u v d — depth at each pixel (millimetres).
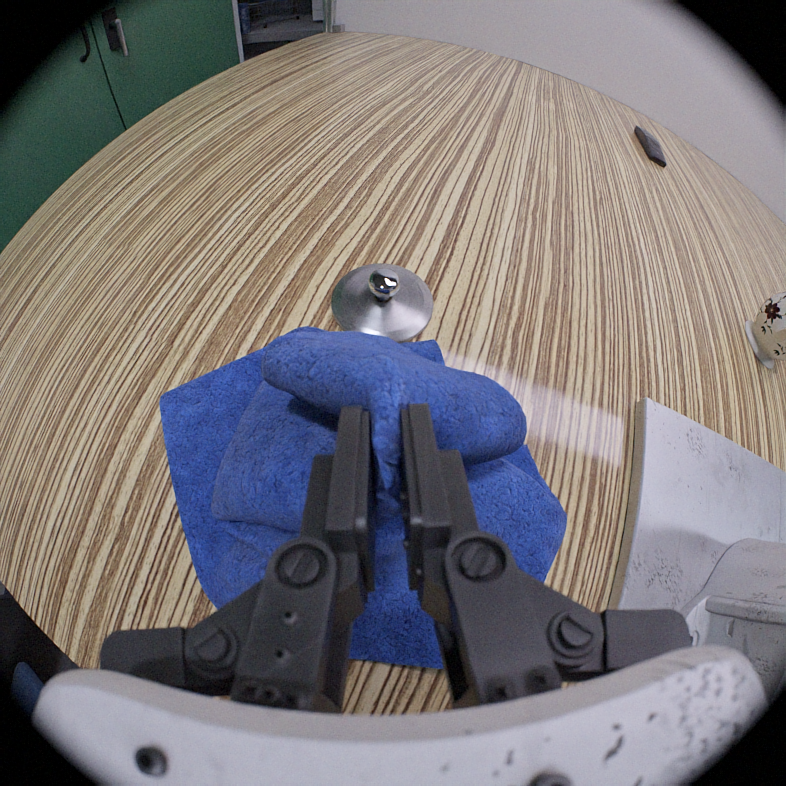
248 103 371
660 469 184
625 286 264
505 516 160
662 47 385
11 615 668
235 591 144
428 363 149
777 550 122
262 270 236
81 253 240
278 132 326
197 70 601
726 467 188
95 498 163
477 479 166
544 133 383
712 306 276
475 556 56
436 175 300
